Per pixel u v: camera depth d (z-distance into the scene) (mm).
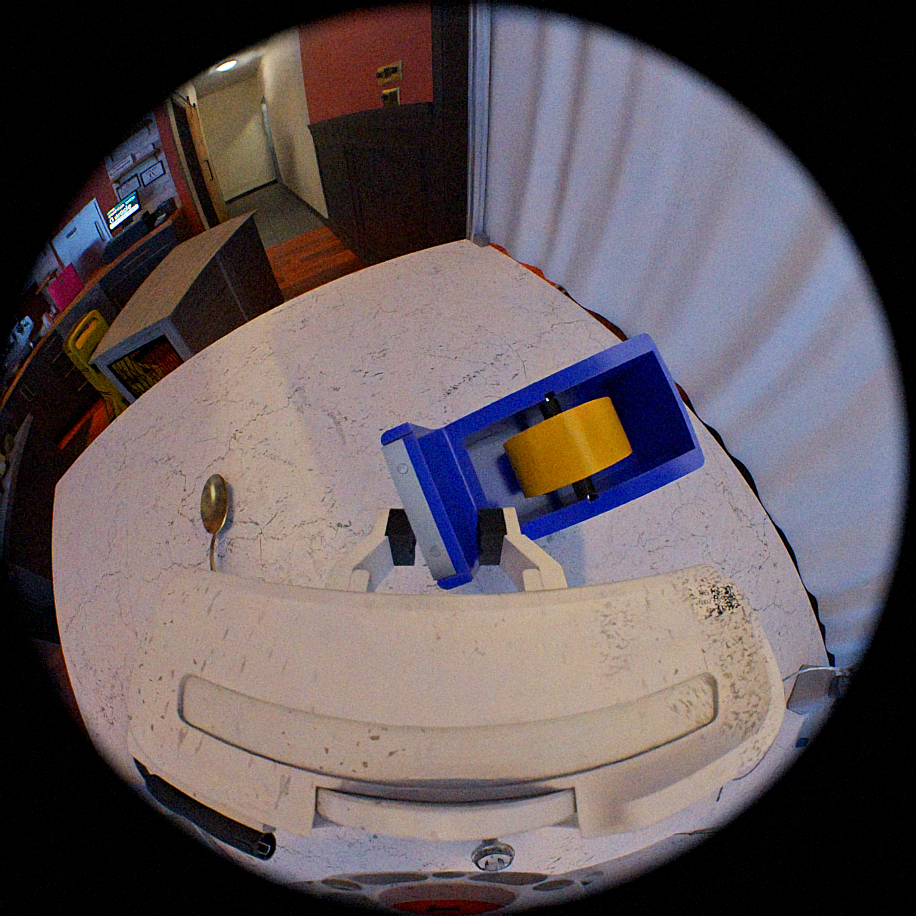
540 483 121
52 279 713
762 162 107
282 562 330
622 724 50
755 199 156
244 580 84
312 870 112
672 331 402
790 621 251
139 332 689
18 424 795
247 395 447
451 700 59
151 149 664
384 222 1383
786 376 253
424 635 73
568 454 113
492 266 603
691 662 57
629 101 184
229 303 1106
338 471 384
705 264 286
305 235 2406
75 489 360
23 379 707
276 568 327
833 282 119
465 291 554
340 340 495
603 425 113
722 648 57
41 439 597
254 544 339
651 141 217
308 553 337
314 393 443
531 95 286
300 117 1458
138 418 439
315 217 2666
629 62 119
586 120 261
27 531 392
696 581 79
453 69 417
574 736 50
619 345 120
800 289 169
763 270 215
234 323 1167
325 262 2063
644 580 84
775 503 322
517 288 562
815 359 195
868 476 142
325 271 1989
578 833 159
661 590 79
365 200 1421
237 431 415
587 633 71
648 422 141
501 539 117
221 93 1717
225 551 332
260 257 1348
